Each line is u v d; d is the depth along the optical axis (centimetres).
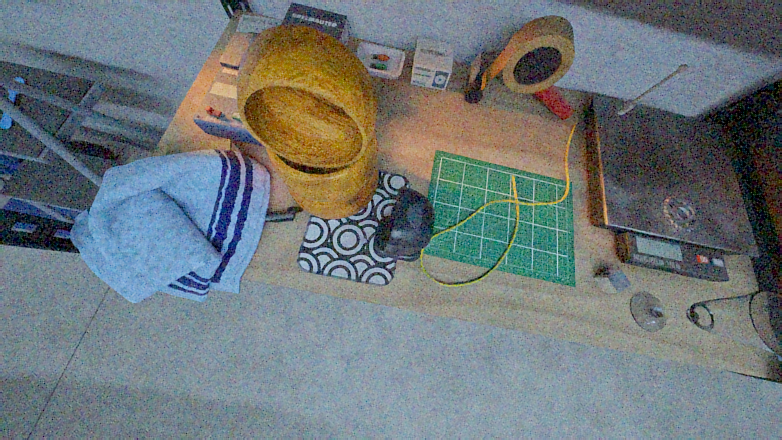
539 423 114.1
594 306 41.3
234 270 36.3
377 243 38.7
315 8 48.2
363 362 113.8
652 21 43.3
